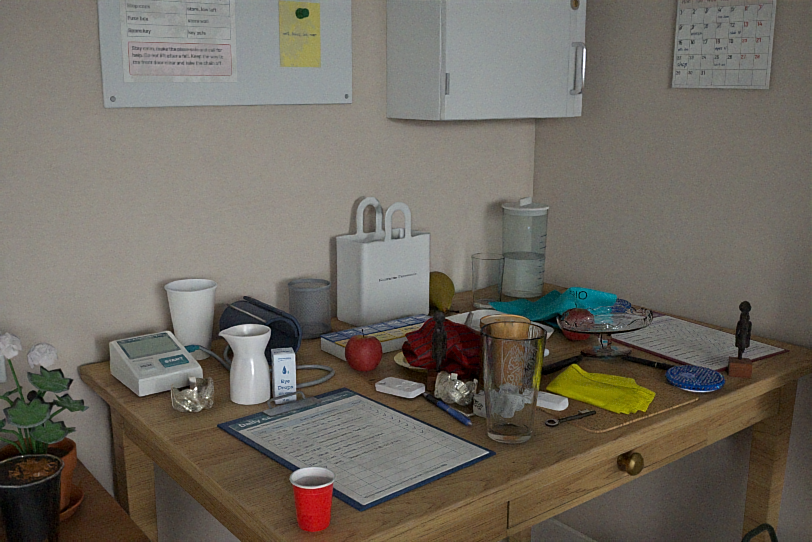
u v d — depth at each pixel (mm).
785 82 1514
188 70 1452
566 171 1959
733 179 1624
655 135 1752
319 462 1049
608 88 1831
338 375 1376
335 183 1693
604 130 1855
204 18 1452
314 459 1057
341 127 1678
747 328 1368
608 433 1150
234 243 1577
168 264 1503
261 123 1567
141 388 1268
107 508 1218
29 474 1056
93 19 1346
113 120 1396
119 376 1333
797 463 1594
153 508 1453
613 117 1831
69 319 1410
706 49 1621
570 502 1155
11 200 1319
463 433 1149
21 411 1105
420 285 1712
